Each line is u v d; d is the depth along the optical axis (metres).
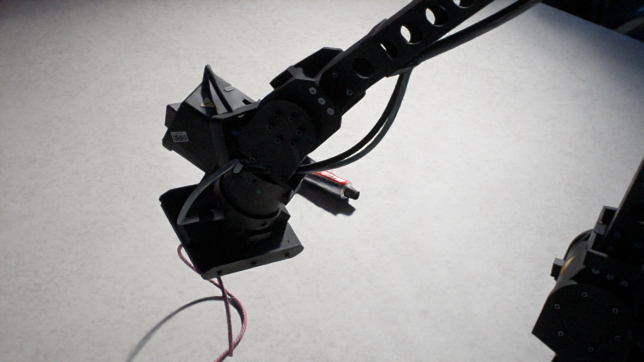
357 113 1.684
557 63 1.821
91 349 1.286
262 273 1.399
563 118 1.698
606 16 3.113
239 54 1.799
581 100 1.739
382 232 1.471
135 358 1.279
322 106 1.056
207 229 1.162
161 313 1.337
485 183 1.563
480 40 1.867
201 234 1.164
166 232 1.452
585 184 1.572
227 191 1.152
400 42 1.015
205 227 1.163
